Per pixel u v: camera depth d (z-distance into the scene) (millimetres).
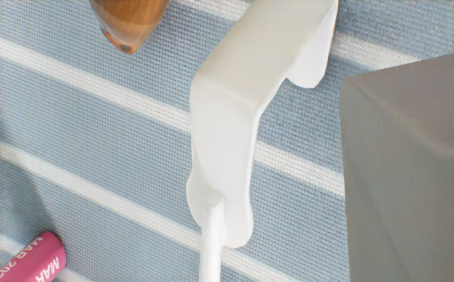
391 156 53
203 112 180
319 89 224
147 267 277
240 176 183
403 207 52
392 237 56
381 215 59
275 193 242
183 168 256
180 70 244
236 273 259
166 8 231
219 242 195
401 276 55
